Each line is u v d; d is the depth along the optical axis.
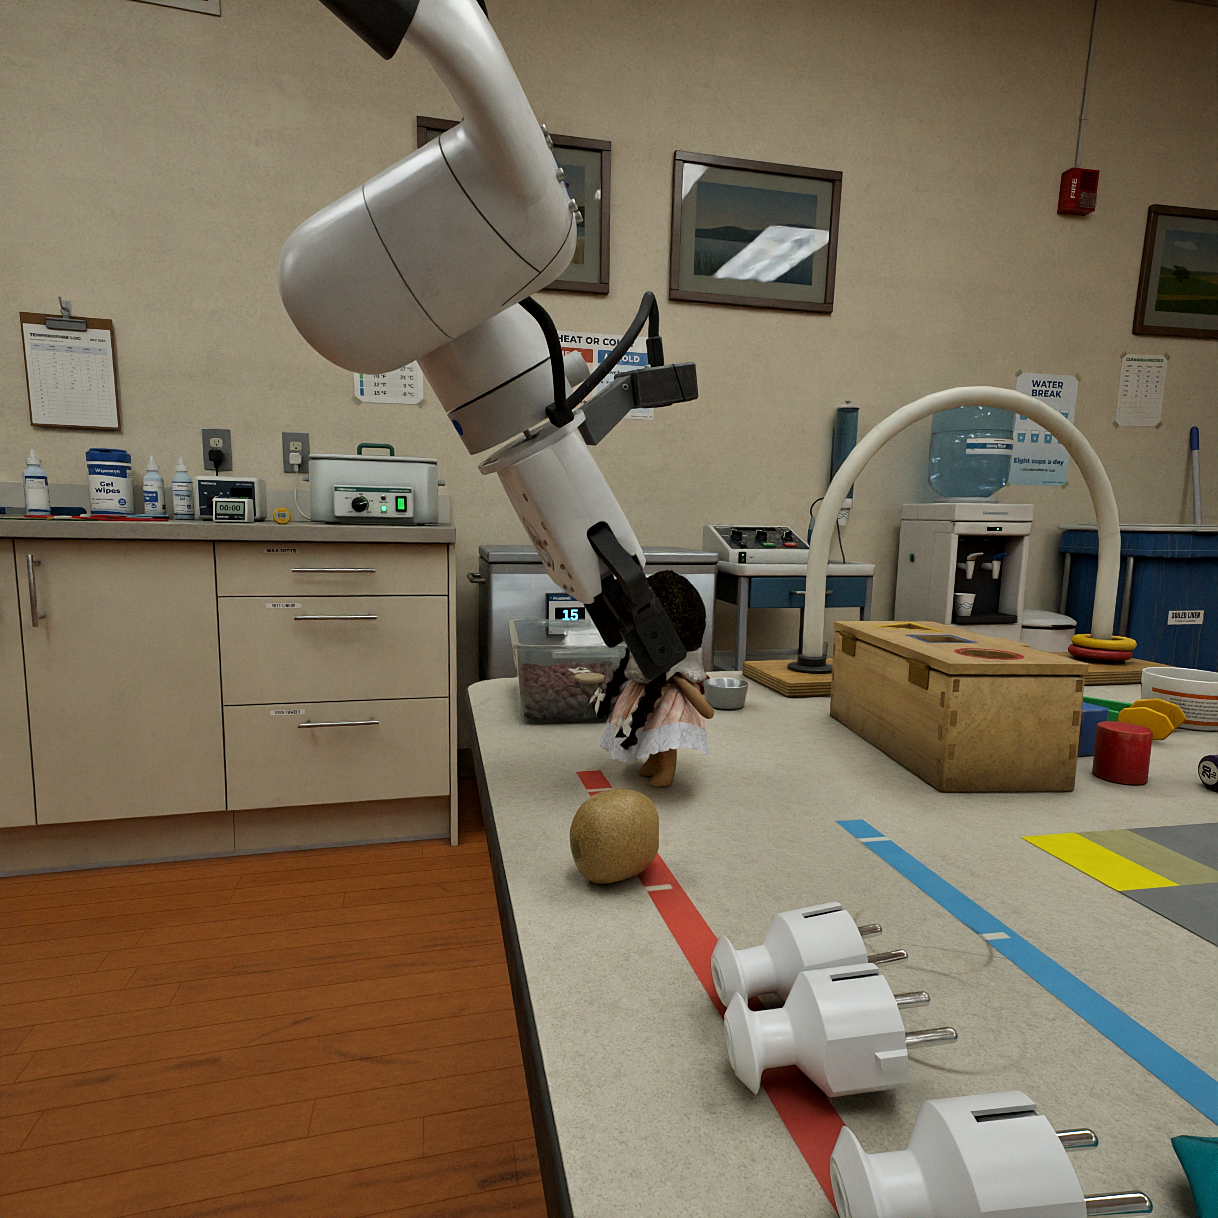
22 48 2.185
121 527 1.834
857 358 2.862
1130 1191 0.197
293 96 2.340
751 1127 0.245
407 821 2.189
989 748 0.541
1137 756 0.566
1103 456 3.160
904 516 2.880
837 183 2.730
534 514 0.456
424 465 2.135
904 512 2.880
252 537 1.900
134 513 2.312
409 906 1.835
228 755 1.994
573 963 0.329
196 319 2.359
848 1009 0.250
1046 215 2.956
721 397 2.764
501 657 2.155
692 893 0.392
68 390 2.296
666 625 0.491
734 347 2.750
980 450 2.631
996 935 0.360
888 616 3.039
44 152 2.224
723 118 2.634
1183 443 3.237
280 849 2.118
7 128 2.199
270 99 2.328
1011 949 0.349
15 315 2.258
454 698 2.107
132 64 2.243
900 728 0.601
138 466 2.376
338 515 2.080
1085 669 0.539
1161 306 3.111
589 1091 0.258
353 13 0.264
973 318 2.946
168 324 2.344
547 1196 0.243
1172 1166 0.238
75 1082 1.285
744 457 2.814
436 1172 1.113
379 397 2.502
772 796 0.529
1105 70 2.928
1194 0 2.953
